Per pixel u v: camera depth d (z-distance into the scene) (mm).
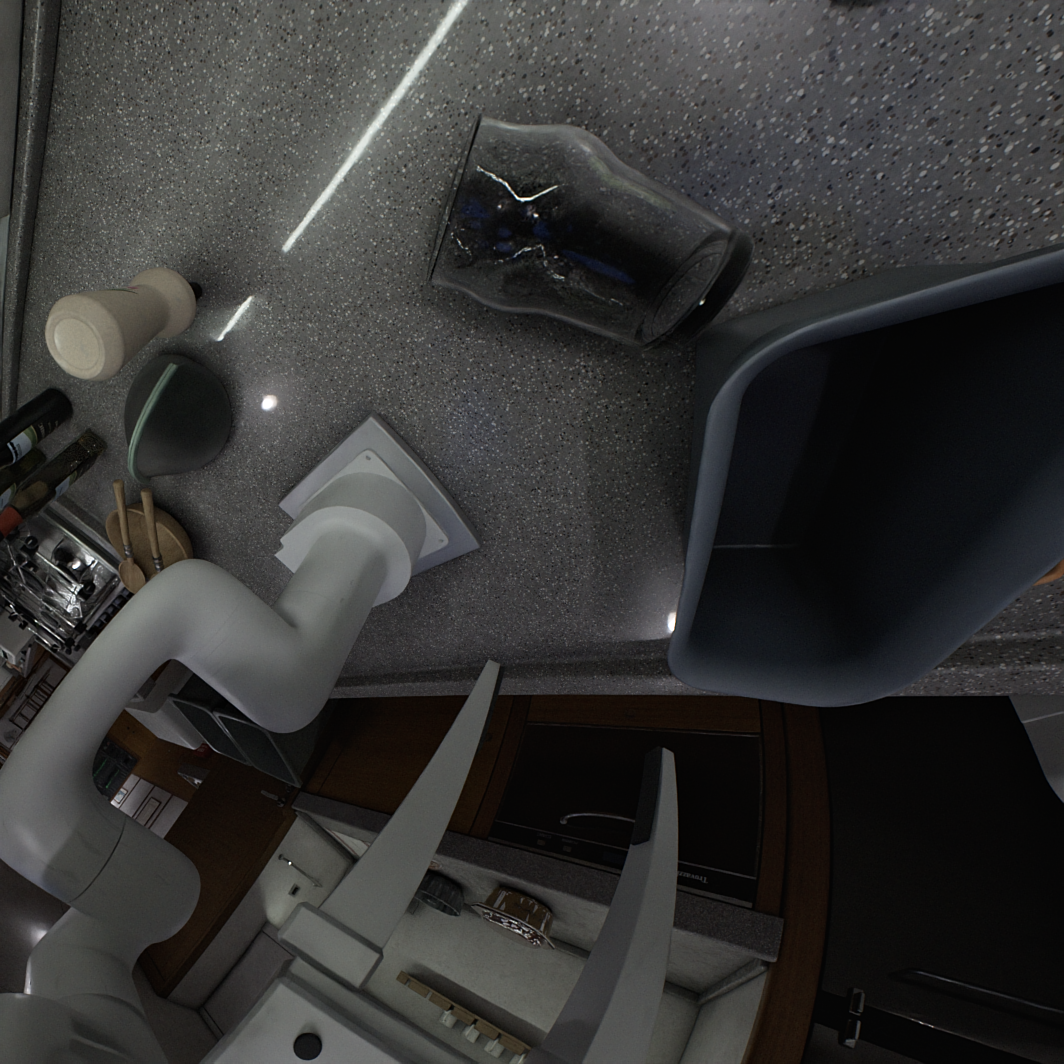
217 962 1649
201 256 174
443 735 1201
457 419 190
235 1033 69
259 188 102
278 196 103
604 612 203
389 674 544
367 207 86
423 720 1324
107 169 114
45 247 204
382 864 80
